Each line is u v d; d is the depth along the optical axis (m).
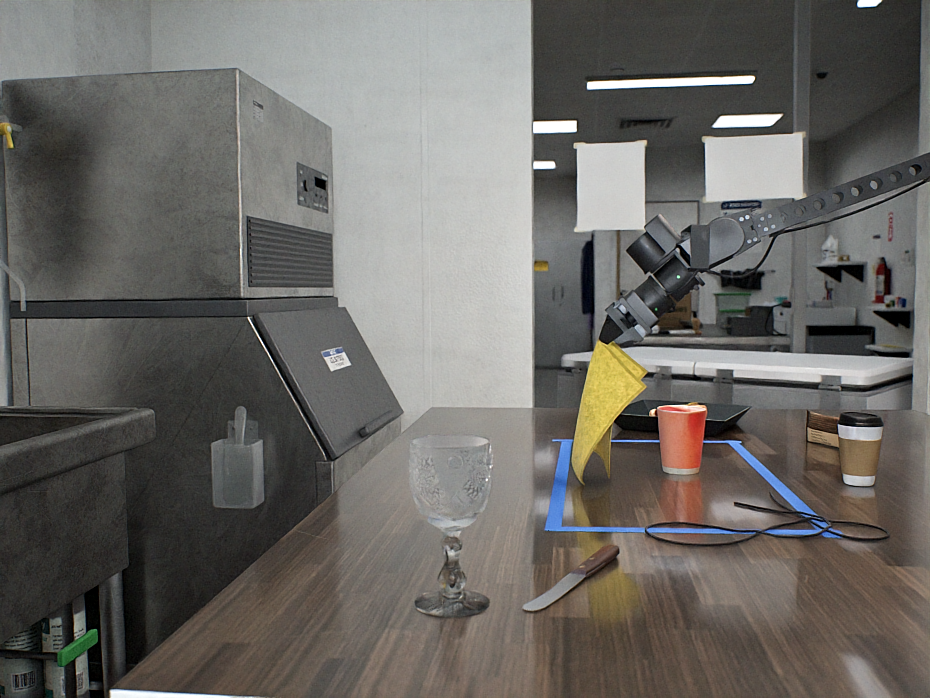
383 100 2.768
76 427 1.332
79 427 1.334
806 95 3.712
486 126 2.730
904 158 7.118
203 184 2.027
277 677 0.679
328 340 2.424
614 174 2.804
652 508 1.196
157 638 2.127
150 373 2.079
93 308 2.087
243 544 2.078
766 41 5.598
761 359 2.966
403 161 2.773
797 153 2.722
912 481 1.342
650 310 1.278
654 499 1.247
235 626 0.784
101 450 1.378
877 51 5.836
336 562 0.969
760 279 9.606
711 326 4.949
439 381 2.809
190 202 2.034
